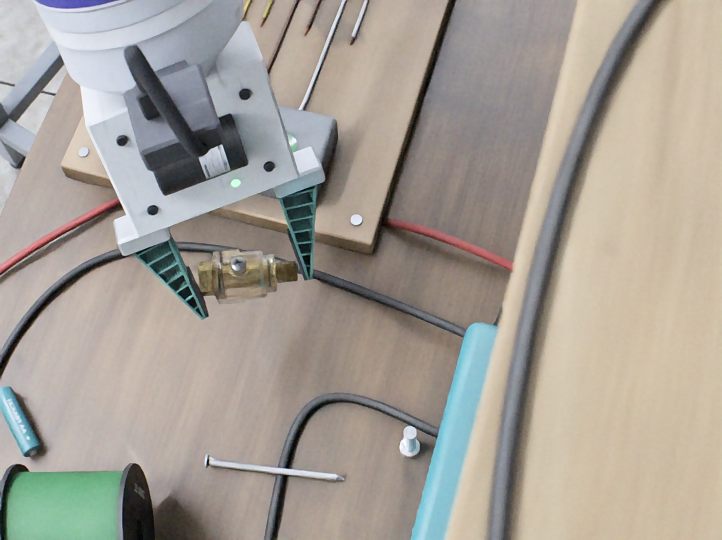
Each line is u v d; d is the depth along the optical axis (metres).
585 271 0.218
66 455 0.667
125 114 0.507
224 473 0.670
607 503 0.197
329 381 0.701
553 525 0.195
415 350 0.714
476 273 0.740
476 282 0.737
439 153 0.779
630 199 0.226
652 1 0.245
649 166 0.229
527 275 0.217
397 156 0.756
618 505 0.197
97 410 0.682
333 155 0.754
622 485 0.199
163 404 0.687
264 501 0.664
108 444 0.673
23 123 1.801
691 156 0.231
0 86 1.833
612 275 0.218
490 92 0.804
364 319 0.721
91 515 0.574
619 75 0.239
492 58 0.818
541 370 0.208
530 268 0.215
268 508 0.662
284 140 0.554
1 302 0.711
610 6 0.248
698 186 0.228
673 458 0.202
